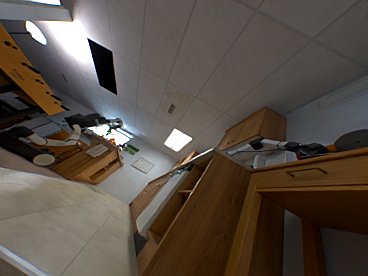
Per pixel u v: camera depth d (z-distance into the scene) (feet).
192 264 1.575
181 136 10.764
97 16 5.994
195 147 11.097
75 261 1.409
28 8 5.472
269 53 4.233
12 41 2.572
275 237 2.099
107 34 6.489
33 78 3.285
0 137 4.615
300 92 4.660
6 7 5.066
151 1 4.614
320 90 4.360
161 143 13.718
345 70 3.756
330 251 1.649
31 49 11.081
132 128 14.197
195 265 1.578
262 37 4.020
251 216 1.631
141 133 14.116
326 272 1.507
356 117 2.850
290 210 1.844
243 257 1.335
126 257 2.145
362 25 3.081
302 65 4.091
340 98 3.691
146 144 15.276
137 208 5.451
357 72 3.680
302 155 2.157
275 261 1.885
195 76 6.052
